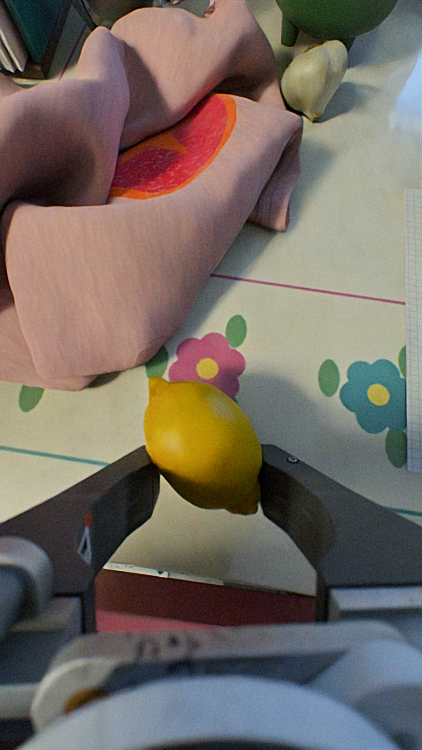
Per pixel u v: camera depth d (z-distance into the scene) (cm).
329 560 5.9
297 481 9.4
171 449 9.8
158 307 13.7
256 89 20.3
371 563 5.8
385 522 7.2
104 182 14.6
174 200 12.8
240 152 14.7
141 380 15.1
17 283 12.9
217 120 16.7
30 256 12.6
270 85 19.8
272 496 10.7
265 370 15.5
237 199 14.4
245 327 16.2
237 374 15.4
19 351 13.9
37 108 11.3
